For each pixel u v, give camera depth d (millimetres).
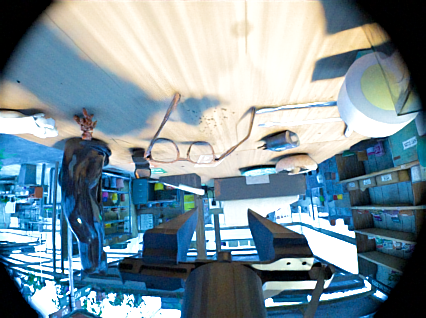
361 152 2223
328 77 191
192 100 225
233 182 898
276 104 246
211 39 140
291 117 288
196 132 324
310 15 119
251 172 754
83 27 116
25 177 3647
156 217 6803
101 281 3093
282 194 850
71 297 1957
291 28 131
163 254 155
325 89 214
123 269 157
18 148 2817
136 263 155
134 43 137
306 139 401
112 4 104
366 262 2182
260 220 183
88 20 112
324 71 181
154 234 154
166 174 715
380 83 137
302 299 2753
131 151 405
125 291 3009
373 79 139
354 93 145
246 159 554
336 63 169
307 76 189
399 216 1775
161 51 148
